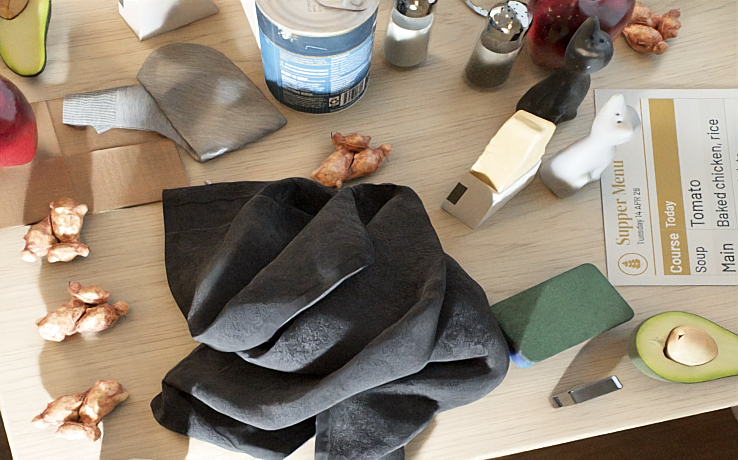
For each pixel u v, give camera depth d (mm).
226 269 521
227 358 541
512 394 561
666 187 600
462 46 620
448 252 583
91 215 577
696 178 602
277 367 510
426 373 529
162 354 557
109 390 529
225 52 611
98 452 540
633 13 610
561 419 558
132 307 564
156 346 558
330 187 577
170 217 571
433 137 602
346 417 524
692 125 612
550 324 540
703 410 566
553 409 560
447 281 532
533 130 475
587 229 591
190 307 552
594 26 501
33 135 543
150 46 609
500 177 523
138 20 588
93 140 586
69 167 581
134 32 609
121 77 602
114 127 589
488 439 553
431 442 551
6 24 579
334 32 492
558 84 553
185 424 530
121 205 576
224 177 588
